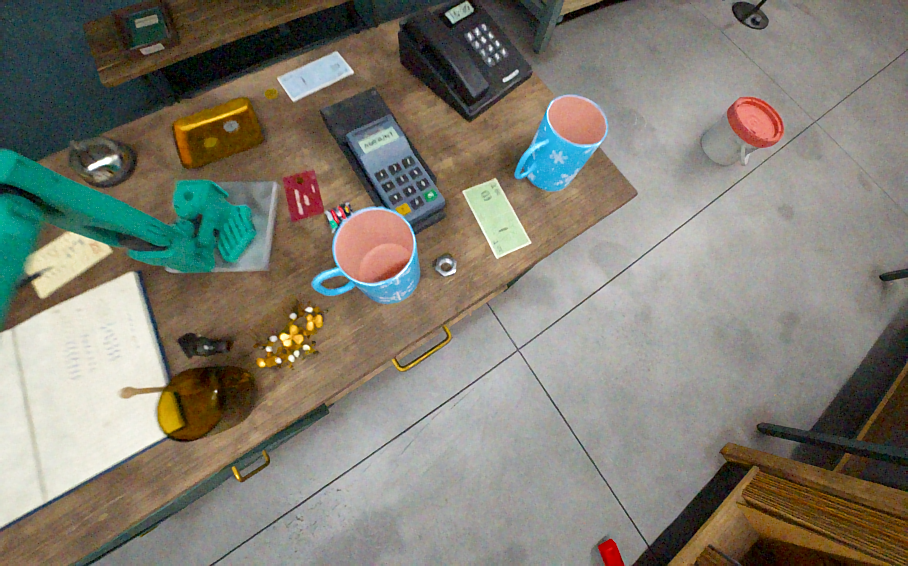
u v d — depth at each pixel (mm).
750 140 1552
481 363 1314
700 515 1210
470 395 1272
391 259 457
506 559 1106
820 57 2252
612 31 2056
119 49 1098
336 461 1150
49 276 403
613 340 1400
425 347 1312
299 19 1578
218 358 398
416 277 417
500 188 516
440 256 472
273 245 451
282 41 1621
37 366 361
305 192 480
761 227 1682
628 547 1153
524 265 481
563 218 513
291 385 398
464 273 468
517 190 520
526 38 1942
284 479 1113
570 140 515
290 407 390
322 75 553
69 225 248
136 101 1443
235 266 422
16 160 188
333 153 508
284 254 449
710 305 1502
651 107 1870
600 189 538
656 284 1506
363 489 1131
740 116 1601
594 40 2006
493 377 1302
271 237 450
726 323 1482
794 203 1763
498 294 1412
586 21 2060
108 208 247
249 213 440
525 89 591
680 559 1013
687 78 1992
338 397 1139
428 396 1255
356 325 430
